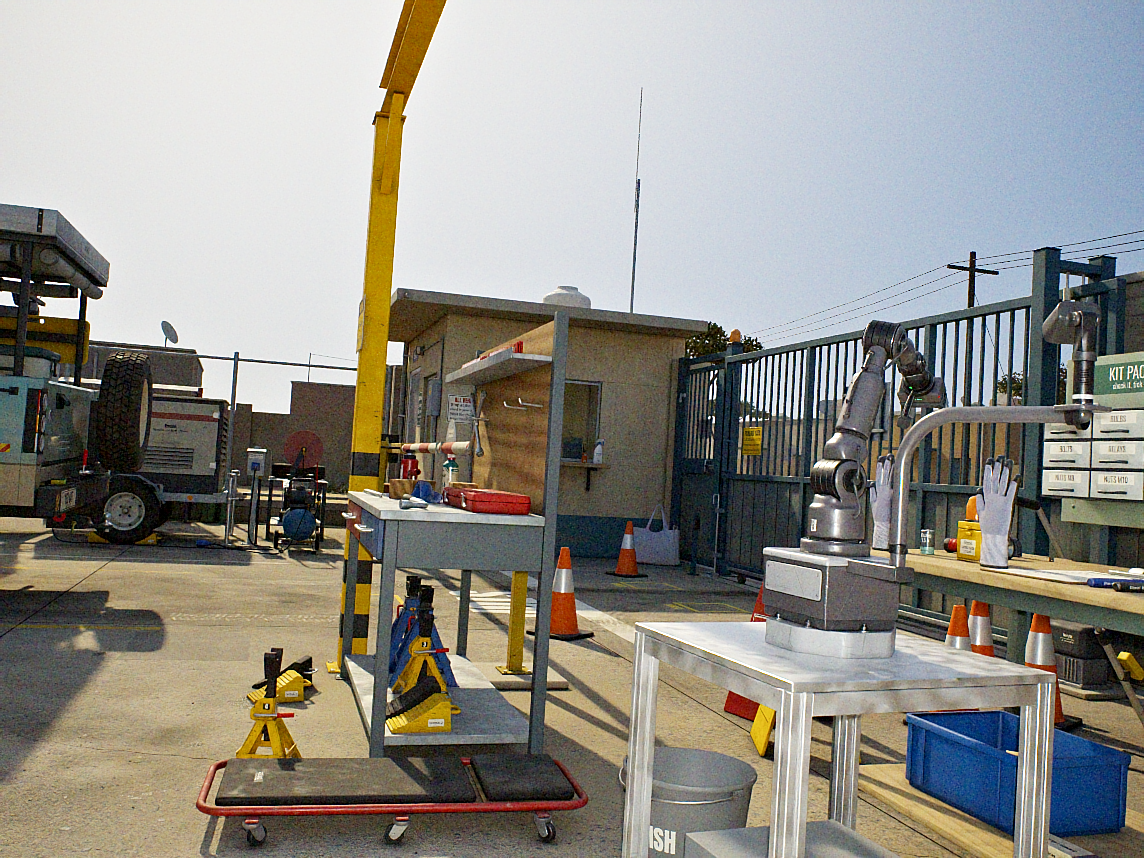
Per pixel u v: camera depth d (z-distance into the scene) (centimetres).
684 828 217.4
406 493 377.0
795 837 151.7
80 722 333.2
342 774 265.6
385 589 300.7
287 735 302.3
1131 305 536.1
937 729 231.1
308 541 956.1
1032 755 170.5
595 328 1086.7
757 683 160.4
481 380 412.9
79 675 399.2
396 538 302.0
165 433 959.9
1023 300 578.1
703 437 1039.1
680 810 217.3
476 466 431.9
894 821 284.7
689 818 217.1
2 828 239.0
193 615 557.3
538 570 315.0
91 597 596.4
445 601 675.7
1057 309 150.6
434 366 1103.4
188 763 297.9
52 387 552.3
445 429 1037.3
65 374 1229.7
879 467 254.7
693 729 375.4
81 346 681.8
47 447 543.5
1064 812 208.6
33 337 674.3
